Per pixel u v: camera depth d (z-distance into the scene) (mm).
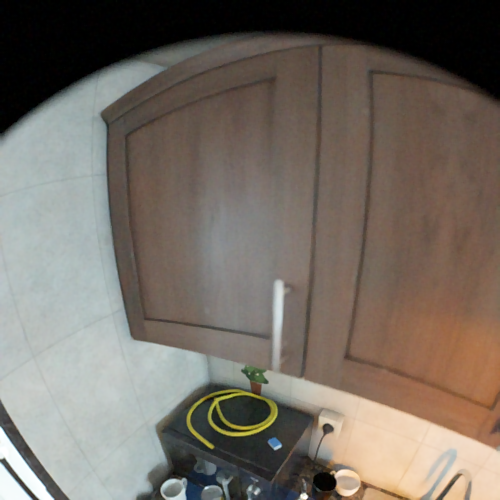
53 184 248
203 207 357
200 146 264
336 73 102
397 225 264
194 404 970
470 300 278
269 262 390
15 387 410
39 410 490
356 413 887
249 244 380
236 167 284
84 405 618
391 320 363
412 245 273
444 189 194
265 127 215
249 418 933
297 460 937
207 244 409
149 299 563
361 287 353
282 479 837
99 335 583
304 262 359
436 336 341
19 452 616
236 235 377
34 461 570
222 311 499
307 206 293
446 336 332
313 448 1095
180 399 999
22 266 307
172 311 557
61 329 473
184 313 545
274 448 823
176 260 459
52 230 323
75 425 608
